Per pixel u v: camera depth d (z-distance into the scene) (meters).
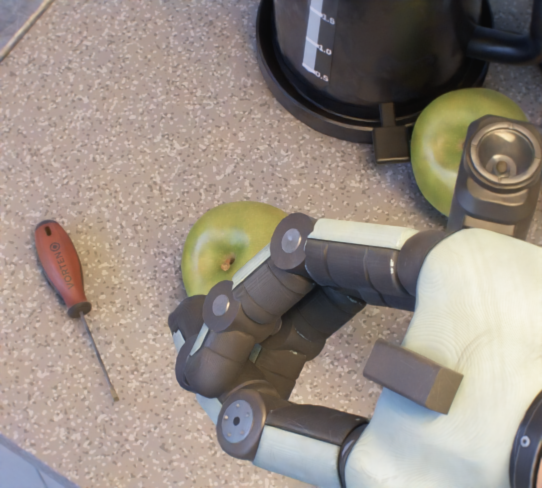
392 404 0.504
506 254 0.509
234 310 0.584
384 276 0.536
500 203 0.719
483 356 0.488
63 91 1.149
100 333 1.064
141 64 1.158
